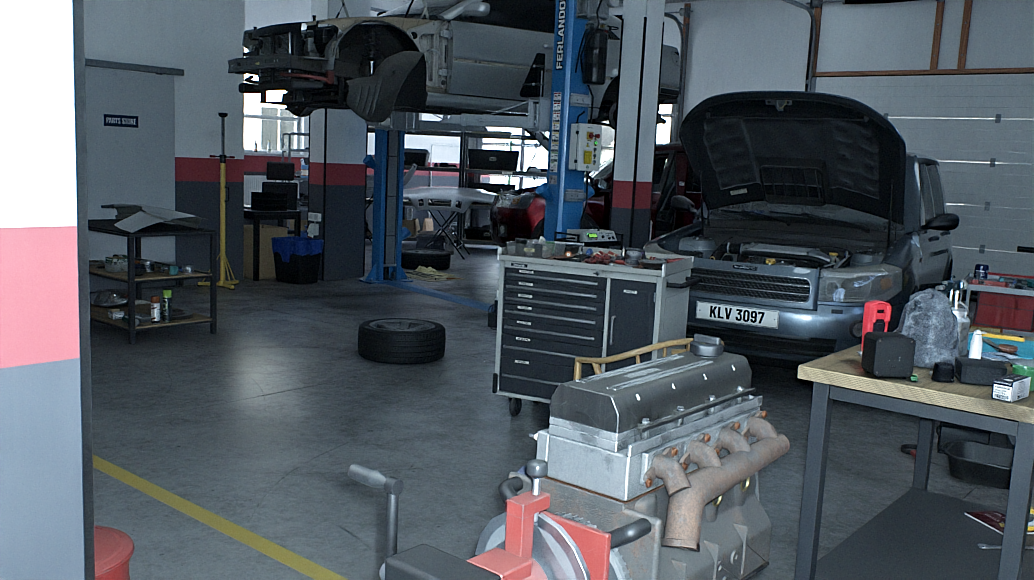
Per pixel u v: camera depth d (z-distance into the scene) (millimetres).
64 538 1713
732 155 6720
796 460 4743
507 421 5191
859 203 6665
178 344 6751
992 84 11799
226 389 5580
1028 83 11541
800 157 6479
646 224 8422
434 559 1281
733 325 5825
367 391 5691
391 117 9962
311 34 7899
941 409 2667
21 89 1554
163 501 3800
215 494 3904
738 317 5793
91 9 8489
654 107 8267
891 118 12621
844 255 6307
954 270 12271
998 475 4442
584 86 7886
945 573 3068
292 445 4593
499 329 5184
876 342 2746
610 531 1398
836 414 5685
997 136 11812
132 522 3578
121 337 6895
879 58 12748
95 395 5313
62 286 1649
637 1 8012
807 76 13349
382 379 6008
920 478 3889
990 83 11812
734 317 5806
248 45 8459
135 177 8968
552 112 7929
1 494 1615
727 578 1635
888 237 6463
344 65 7680
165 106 9109
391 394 5648
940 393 2636
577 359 3929
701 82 14487
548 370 5075
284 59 7292
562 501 1507
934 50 12271
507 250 5207
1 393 1593
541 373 5096
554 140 7928
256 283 9909
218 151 9676
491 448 4698
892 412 5798
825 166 6454
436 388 5845
